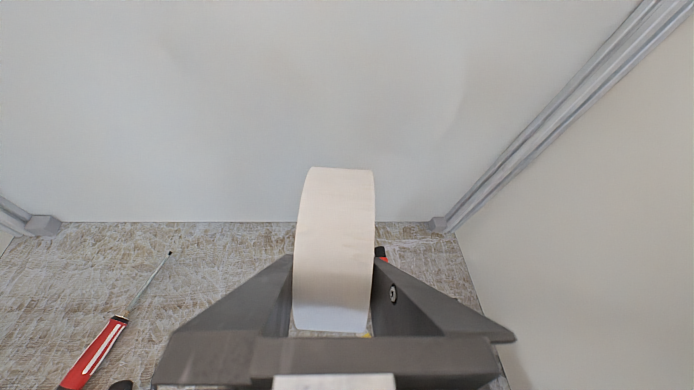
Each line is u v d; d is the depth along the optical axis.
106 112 0.297
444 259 0.561
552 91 0.334
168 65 0.261
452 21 0.253
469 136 0.388
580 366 0.331
